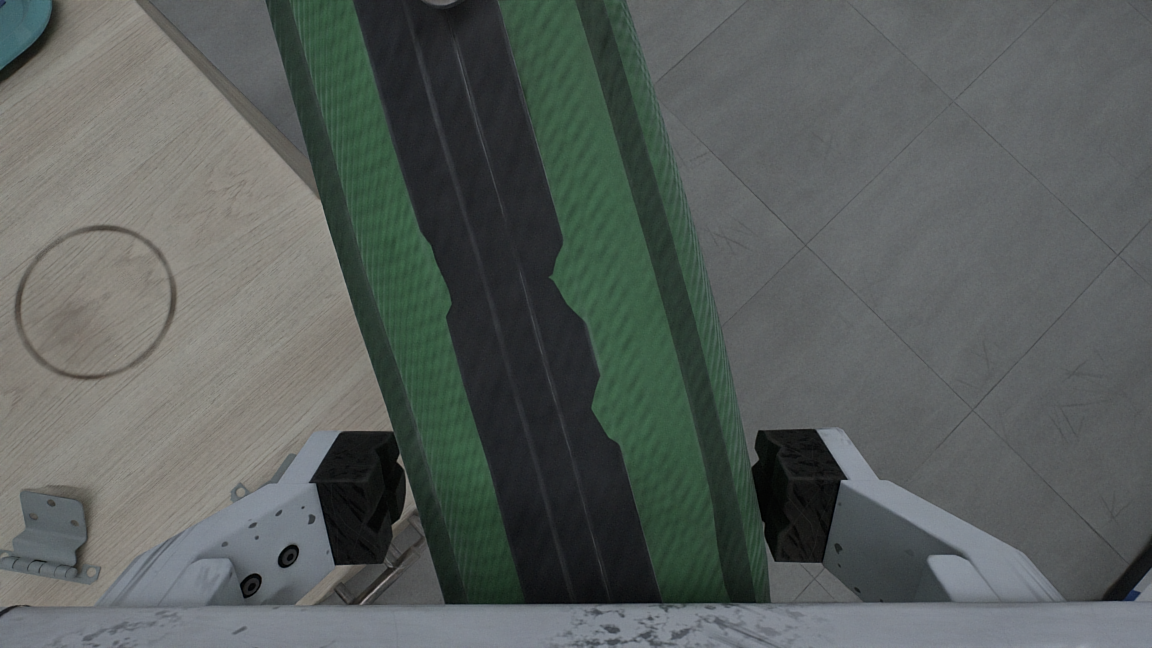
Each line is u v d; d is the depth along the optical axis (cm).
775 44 125.4
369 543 10.1
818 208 120.8
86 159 40.2
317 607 6.5
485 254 8.7
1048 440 115.8
